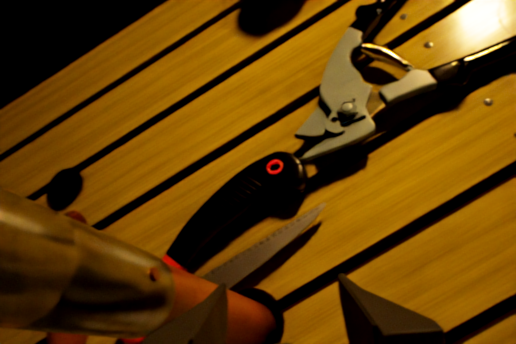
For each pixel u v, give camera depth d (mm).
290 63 461
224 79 490
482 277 327
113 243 170
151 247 426
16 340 432
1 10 837
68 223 147
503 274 324
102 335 179
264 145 431
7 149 544
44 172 509
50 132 532
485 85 385
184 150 459
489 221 341
